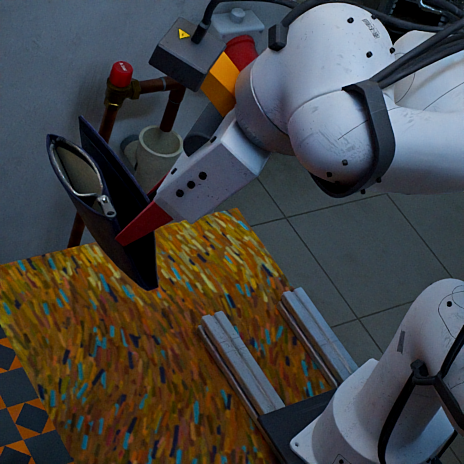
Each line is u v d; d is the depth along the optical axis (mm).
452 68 802
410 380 1086
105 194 983
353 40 759
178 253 1456
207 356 1356
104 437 1238
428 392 1121
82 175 1067
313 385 1371
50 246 2160
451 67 802
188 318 1388
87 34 1785
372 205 2978
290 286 1472
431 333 1070
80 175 1072
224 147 821
